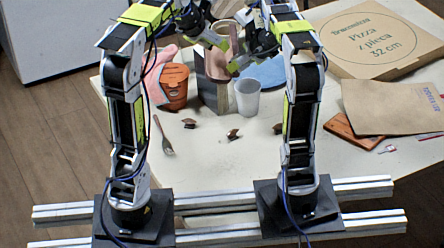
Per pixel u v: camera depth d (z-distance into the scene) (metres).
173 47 2.207
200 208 1.811
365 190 1.815
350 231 1.735
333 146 1.990
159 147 2.014
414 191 2.884
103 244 1.694
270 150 1.987
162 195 1.786
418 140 1.995
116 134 1.630
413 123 2.041
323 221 1.722
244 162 1.955
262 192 1.781
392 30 2.329
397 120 2.053
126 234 1.692
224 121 2.088
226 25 2.345
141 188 1.672
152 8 1.569
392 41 2.282
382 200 2.854
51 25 3.344
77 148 3.156
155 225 1.712
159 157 1.983
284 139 1.638
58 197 2.935
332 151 1.974
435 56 2.265
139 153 1.625
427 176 2.945
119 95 1.531
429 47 2.250
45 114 3.343
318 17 2.486
